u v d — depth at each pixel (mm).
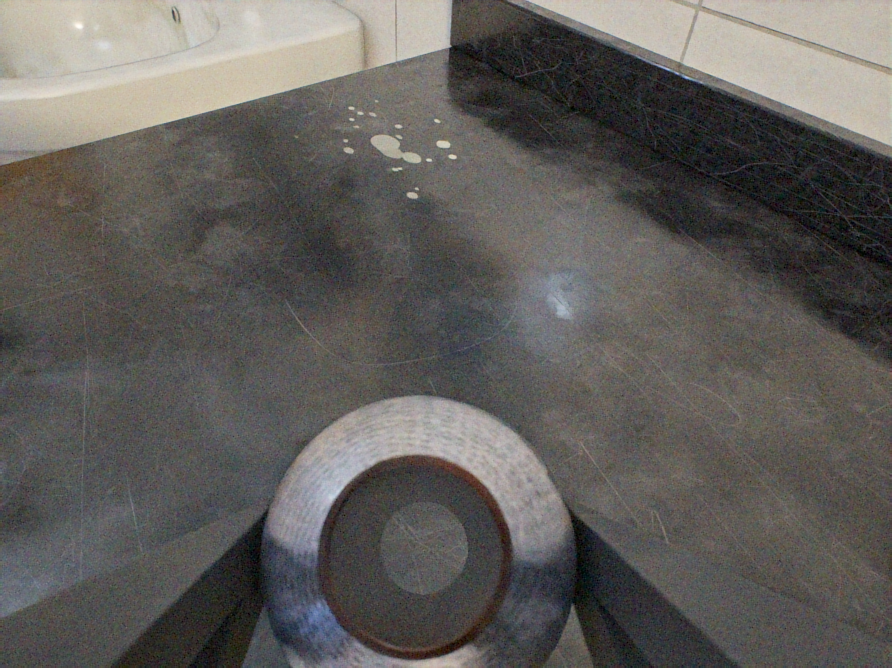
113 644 58
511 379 263
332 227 334
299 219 338
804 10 322
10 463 226
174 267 306
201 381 256
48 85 484
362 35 617
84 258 308
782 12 330
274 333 277
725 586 72
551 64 444
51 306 283
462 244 328
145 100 517
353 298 295
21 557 202
